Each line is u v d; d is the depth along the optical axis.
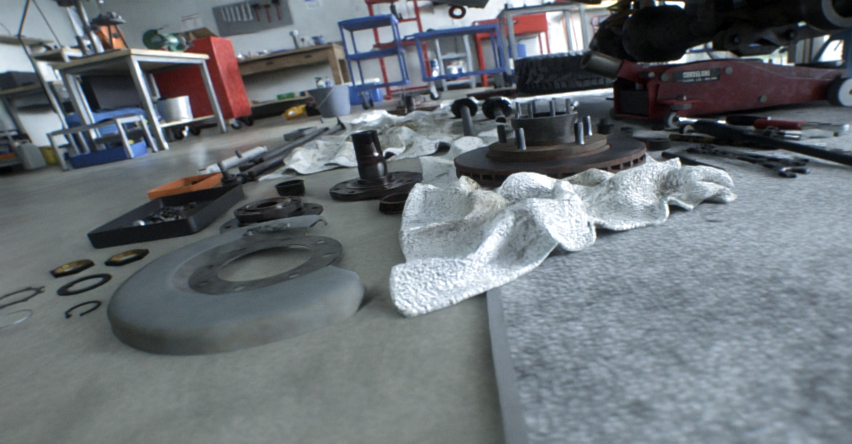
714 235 0.433
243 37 5.825
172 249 0.647
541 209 0.431
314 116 4.210
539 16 5.290
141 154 2.889
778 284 0.327
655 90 1.054
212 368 0.328
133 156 2.732
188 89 3.904
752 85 1.080
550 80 2.784
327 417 0.263
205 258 0.530
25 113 4.349
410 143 1.178
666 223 0.481
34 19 4.595
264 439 0.249
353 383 0.294
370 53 3.691
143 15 5.663
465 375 0.288
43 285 0.566
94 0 5.529
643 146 0.717
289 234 0.580
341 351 0.334
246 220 0.687
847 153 0.657
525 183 0.556
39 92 4.113
